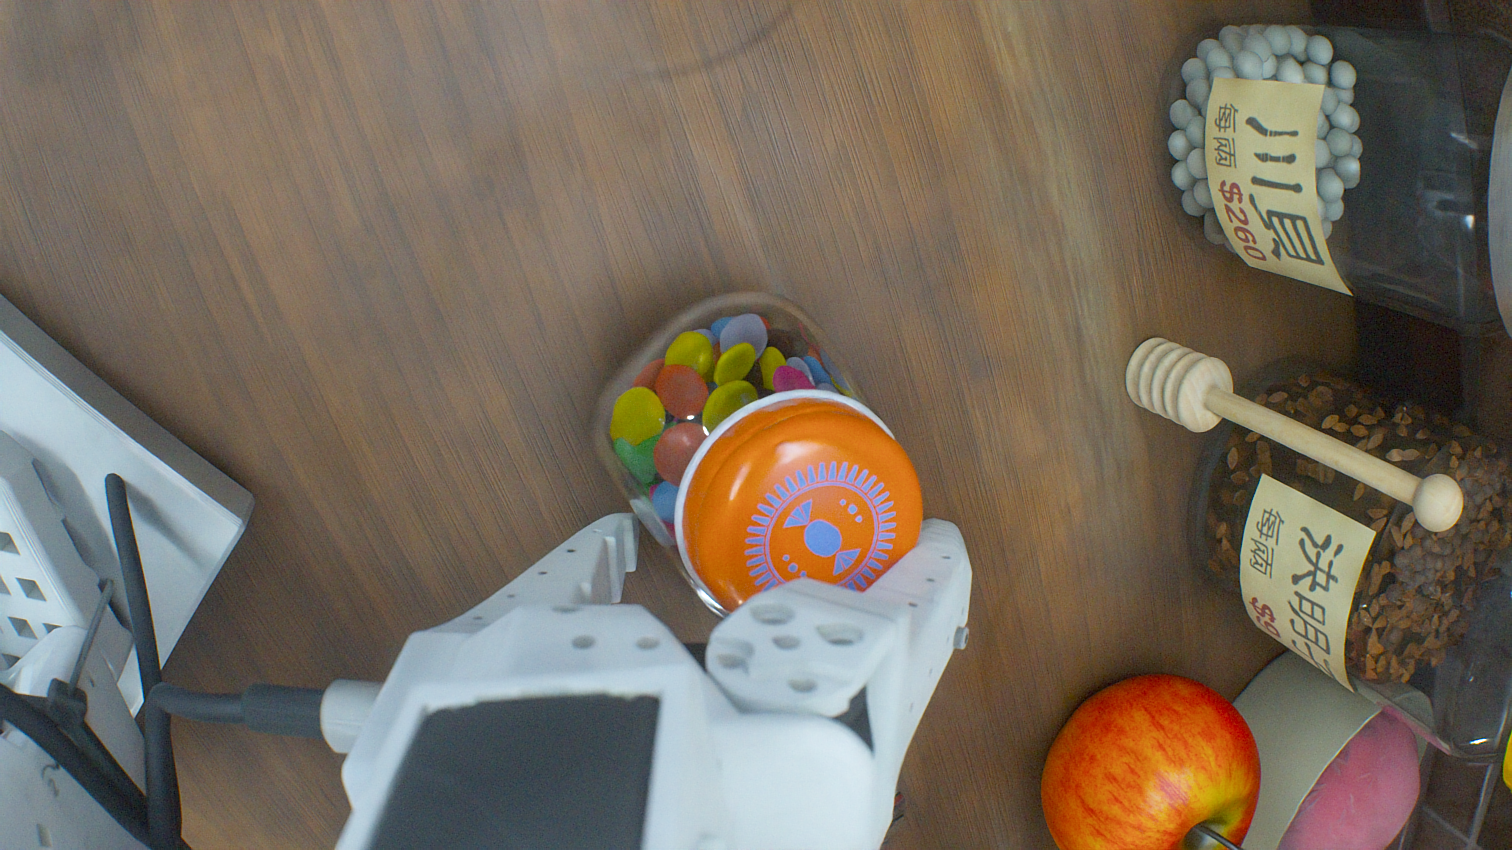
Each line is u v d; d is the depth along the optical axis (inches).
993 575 10.44
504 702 3.57
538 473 8.48
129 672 7.02
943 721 10.88
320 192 7.17
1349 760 10.98
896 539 6.79
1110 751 10.11
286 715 4.98
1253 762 9.81
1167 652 11.88
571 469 8.56
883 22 8.22
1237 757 9.63
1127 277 9.86
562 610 5.16
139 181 6.60
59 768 4.57
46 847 3.89
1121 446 10.51
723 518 6.34
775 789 4.11
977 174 8.95
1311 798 11.13
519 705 3.52
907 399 9.43
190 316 7.08
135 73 6.31
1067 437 10.21
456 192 7.54
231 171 6.86
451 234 7.63
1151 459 10.73
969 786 11.39
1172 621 11.72
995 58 8.65
